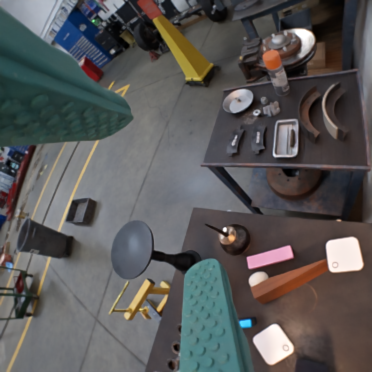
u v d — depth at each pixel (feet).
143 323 5.212
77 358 5.959
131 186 8.208
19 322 9.667
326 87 2.258
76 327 6.670
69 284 8.054
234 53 8.259
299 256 1.241
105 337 5.701
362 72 3.399
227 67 8.058
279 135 2.404
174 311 1.574
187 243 1.806
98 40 19.630
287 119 2.436
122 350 5.140
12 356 8.599
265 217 1.506
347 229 1.120
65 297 7.860
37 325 8.370
